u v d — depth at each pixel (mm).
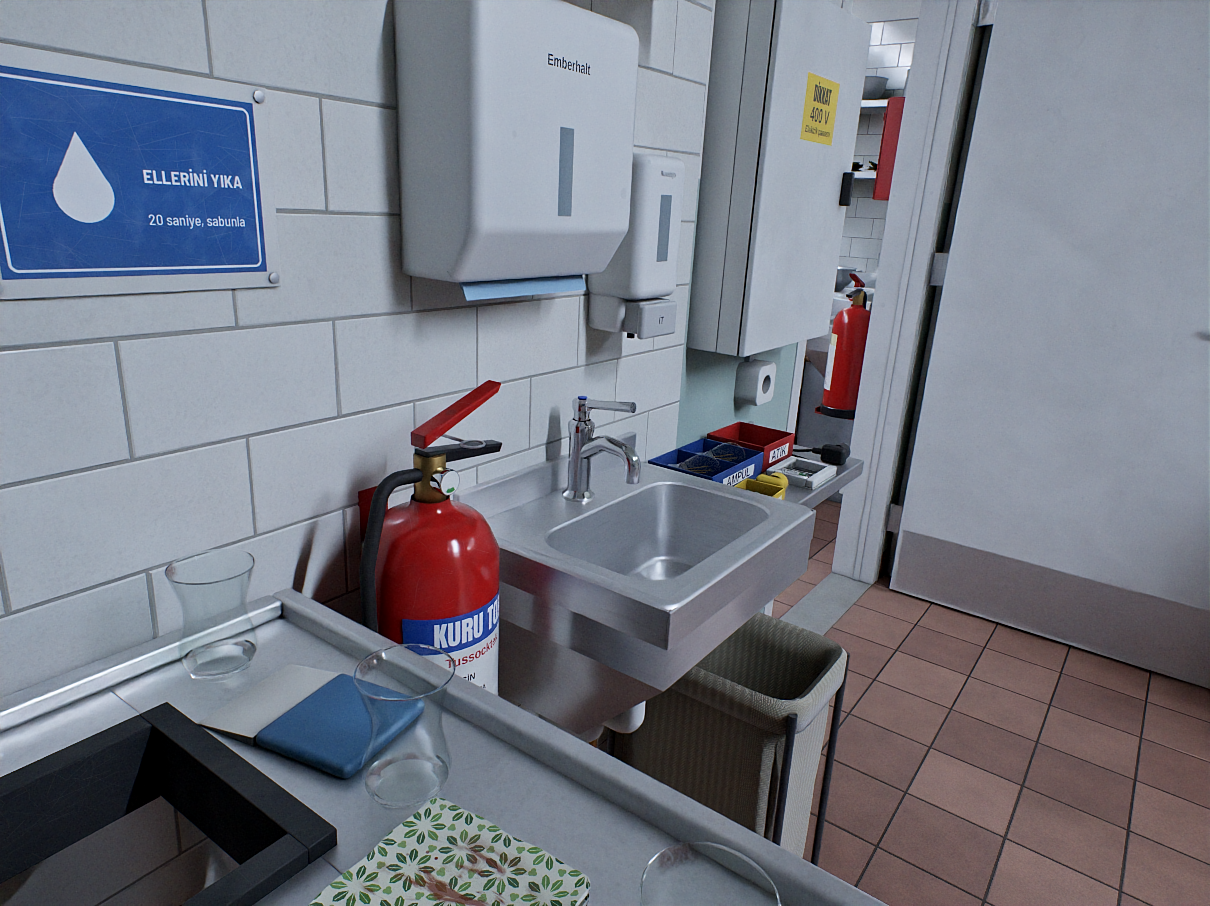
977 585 2630
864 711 2129
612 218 953
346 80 763
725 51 1249
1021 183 2317
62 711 611
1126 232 2200
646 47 1123
